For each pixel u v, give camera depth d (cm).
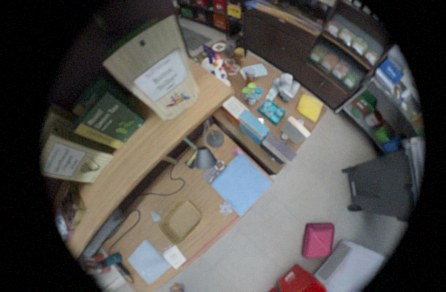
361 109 153.7
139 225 71.0
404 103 87.5
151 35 14.3
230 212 71.5
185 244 67.8
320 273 108.3
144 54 15.7
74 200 22.1
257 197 74.6
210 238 68.8
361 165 123.7
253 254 133.5
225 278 125.0
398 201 66.8
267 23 152.6
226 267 129.6
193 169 81.0
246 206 73.4
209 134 85.6
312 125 81.5
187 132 29.4
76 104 17.7
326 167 159.6
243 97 87.2
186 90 26.1
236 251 135.4
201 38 246.8
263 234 140.2
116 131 24.4
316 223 131.6
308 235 126.3
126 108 23.0
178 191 77.3
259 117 84.3
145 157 27.2
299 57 160.0
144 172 26.6
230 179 78.2
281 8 135.0
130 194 68.5
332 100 167.9
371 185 108.3
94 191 25.0
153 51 16.4
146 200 75.9
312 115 82.0
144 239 68.3
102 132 21.5
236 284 122.0
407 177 60.2
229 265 130.3
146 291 56.0
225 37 244.4
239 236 140.7
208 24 251.2
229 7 166.6
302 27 122.2
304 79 181.8
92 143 22.2
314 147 168.3
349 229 132.5
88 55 16.9
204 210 73.7
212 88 31.8
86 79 19.9
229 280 124.0
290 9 135.9
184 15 277.2
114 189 25.2
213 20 245.3
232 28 227.4
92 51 17.1
